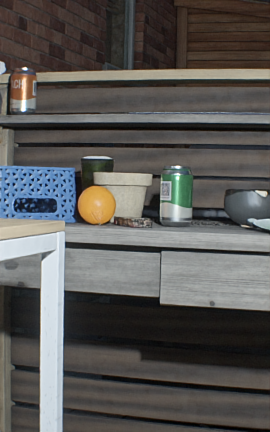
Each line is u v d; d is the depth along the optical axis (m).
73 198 1.698
